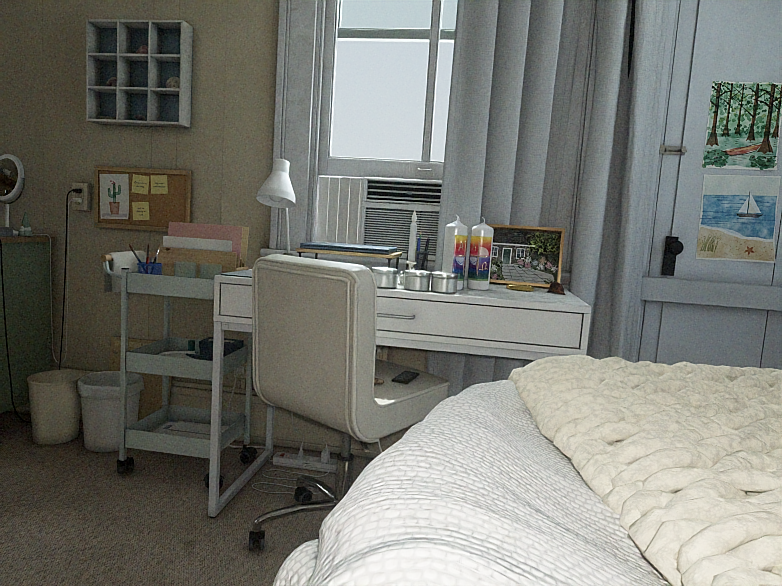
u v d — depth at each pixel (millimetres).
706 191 2062
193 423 2259
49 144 2465
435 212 2219
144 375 2477
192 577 1516
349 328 1382
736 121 2023
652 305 2140
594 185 1923
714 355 2116
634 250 1904
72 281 2515
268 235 2348
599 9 2018
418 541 332
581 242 1945
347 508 398
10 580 1457
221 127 2333
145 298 2466
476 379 2108
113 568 1532
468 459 471
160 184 2389
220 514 1841
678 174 2079
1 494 1878
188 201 2372
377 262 2237
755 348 2091
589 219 1932
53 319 2550
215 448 1786
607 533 480
